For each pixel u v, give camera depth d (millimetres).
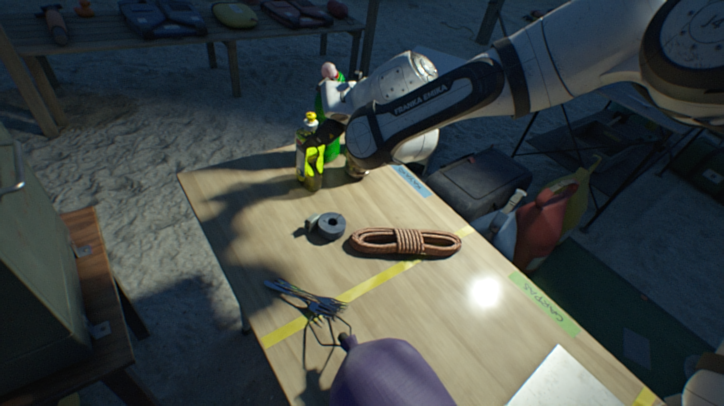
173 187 1781
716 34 265
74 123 2009
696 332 1649
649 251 2009
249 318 619
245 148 2097
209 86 2540
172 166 1888
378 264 748
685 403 300
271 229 769
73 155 1830
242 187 848
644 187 2495
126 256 1462
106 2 3341
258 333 602
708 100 295
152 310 1319
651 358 1508
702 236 2191
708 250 2101
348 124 540
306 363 579
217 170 877
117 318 699
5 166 556
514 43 428
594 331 1560
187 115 2243
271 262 709
